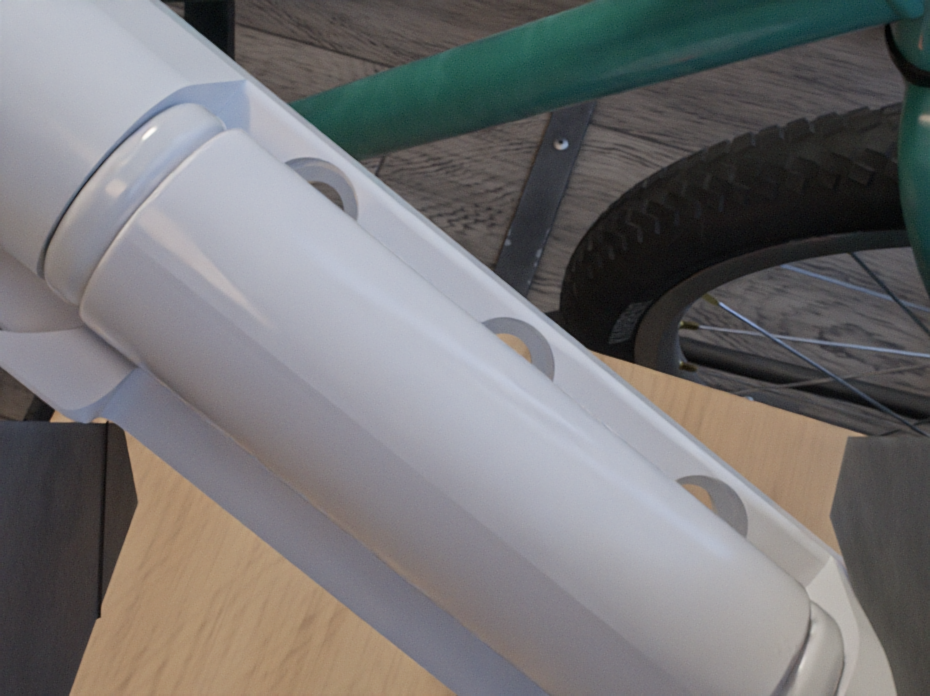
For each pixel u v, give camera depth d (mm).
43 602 107
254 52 1048
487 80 502
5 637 99
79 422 116
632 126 1017
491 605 109
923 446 106
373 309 107
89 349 118
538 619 108
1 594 98
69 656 114
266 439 109
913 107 406
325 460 107
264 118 129
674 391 333
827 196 484
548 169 995
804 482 323
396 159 1006
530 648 110
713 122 1018
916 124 403
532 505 106
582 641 108
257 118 129
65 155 106
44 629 108
